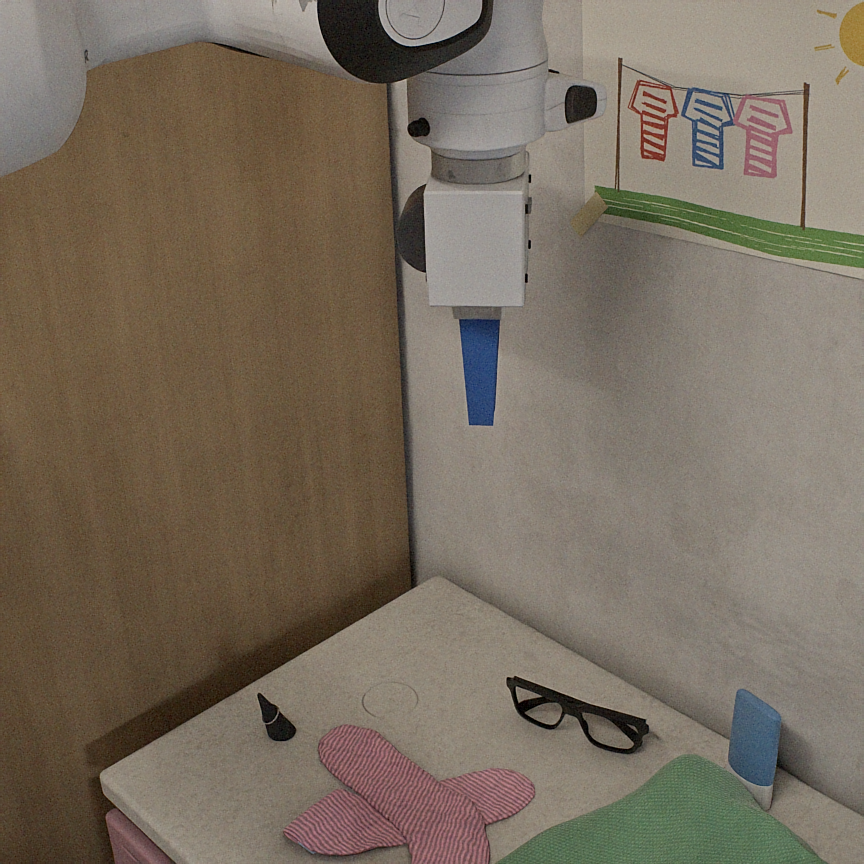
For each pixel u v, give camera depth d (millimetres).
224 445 1227
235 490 1256
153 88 1043
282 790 1161
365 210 1250
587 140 1076
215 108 1091
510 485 1321
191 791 1164
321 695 1272
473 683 1279
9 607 1118
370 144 1226
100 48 706
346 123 1196
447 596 1408
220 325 1174
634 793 1074
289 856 1093
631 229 1078
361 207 1245
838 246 939
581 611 1312
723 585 1152
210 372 1185
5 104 567
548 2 1054
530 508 1311
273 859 1090
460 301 829
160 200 1084
